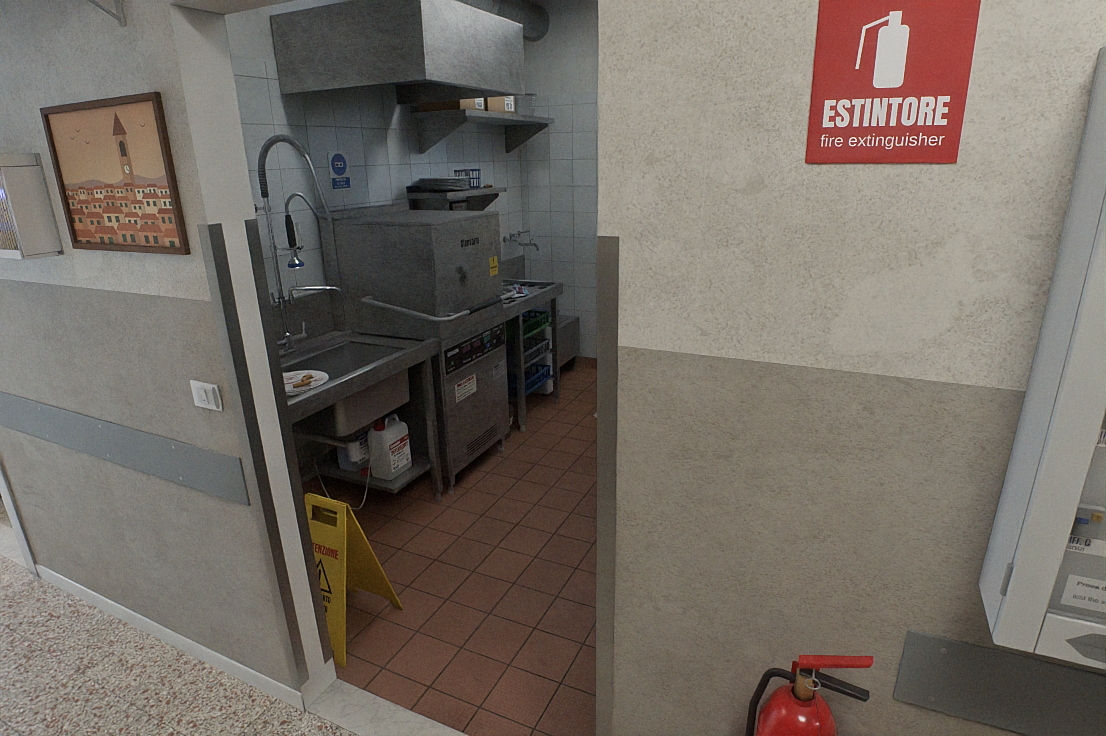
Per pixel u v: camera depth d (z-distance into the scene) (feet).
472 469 11.990
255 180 9.289
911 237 2.933
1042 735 3.334
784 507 3.624
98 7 4.604
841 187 2.999
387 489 9.924
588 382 16.467
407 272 9.956
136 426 6.469
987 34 2.575
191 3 4.532
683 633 4.210
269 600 6.354
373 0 8.310
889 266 3.011
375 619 8.084
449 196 12.181
